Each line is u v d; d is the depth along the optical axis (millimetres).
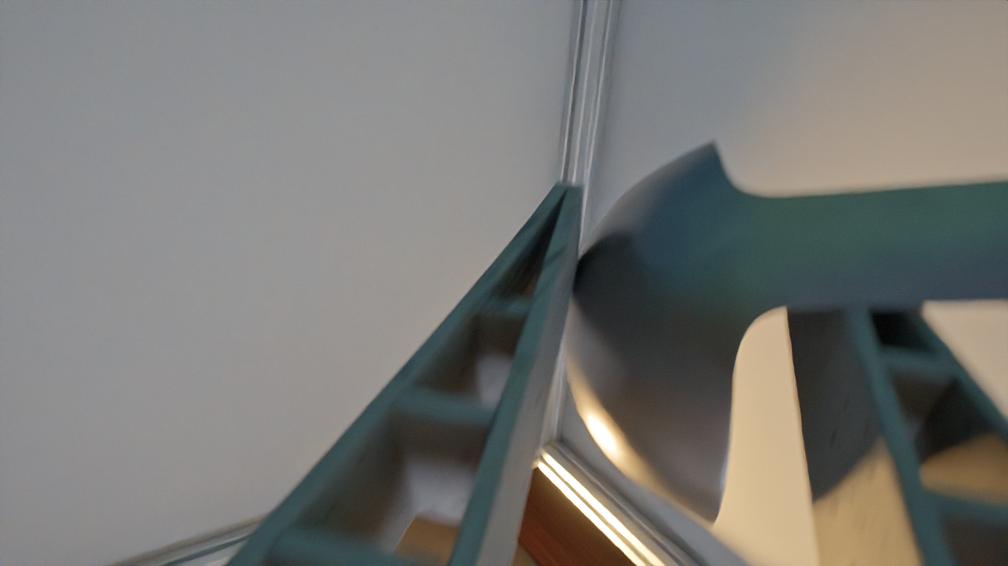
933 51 468
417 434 58
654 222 80
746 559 691
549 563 1831
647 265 77
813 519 65
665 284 75
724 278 70
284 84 603
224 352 669
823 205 68
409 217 730
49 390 589
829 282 65
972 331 472
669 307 74
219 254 628
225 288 644
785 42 566
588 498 865
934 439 59
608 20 734
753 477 667
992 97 441
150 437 659
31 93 502
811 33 545
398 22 640
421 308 787
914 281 62
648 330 75
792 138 574
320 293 704
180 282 618
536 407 66
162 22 532
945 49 461
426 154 712
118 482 658
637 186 91
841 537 57
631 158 754
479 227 790
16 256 537
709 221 74
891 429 52
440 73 685
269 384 711
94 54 515
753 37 593
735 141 626
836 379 63
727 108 629
